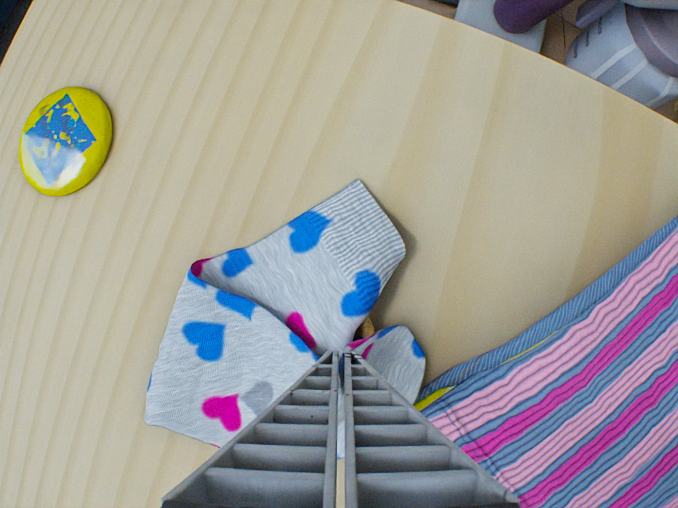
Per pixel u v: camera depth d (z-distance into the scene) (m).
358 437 0.113
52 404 0.206
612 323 0.176
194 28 0.218
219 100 0.215
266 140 0.213
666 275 0.179
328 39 0.216
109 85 0.216
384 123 0.213
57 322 0.209
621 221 0.209
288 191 0.212
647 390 0.184
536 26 0.397
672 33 0.285
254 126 0.214
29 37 0.220
